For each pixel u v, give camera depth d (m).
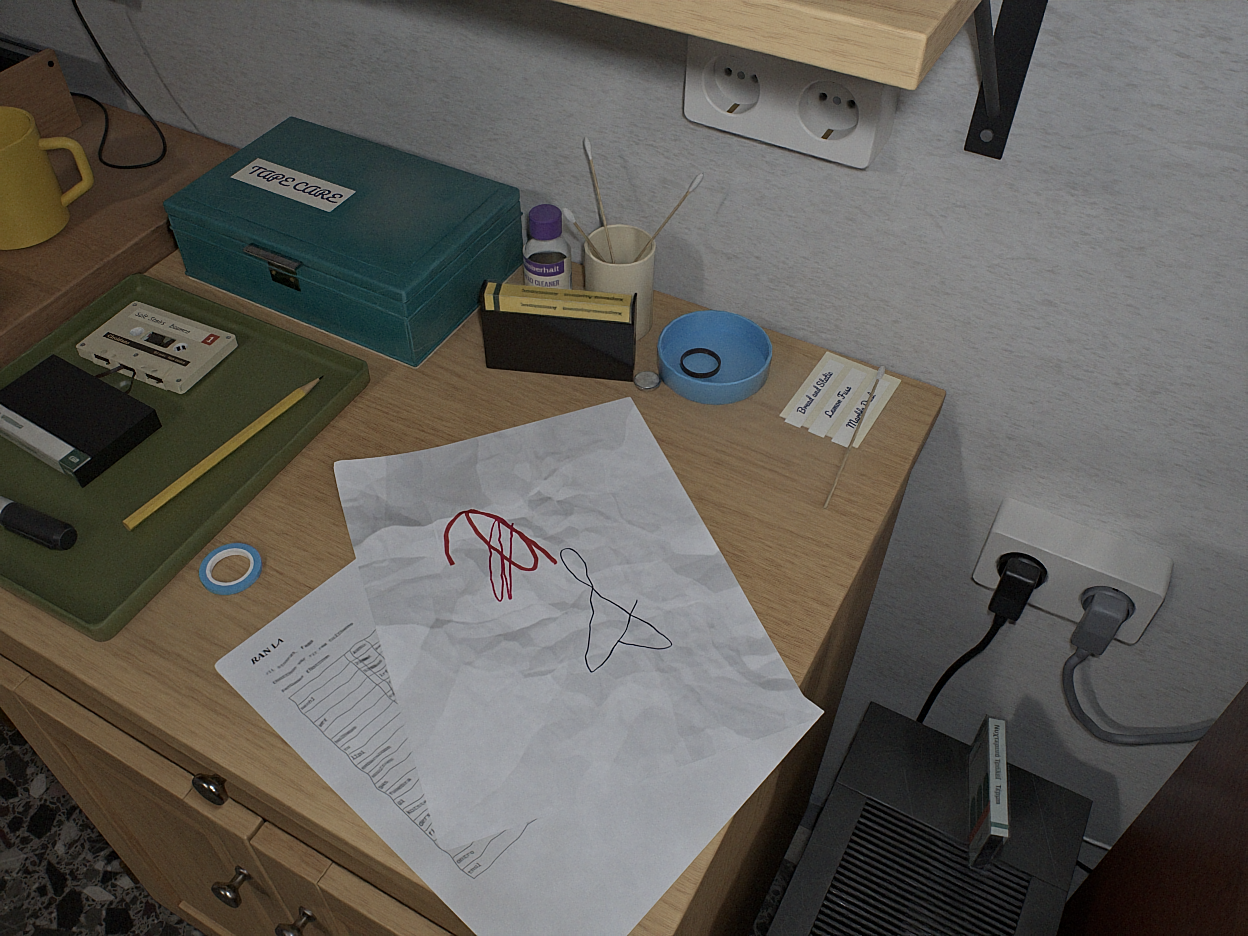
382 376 0.792
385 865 0.544
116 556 0.672
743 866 0.813
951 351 0.780
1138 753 0.958
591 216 0.869
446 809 0.560
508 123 0.849
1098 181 0.646
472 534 0.688
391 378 0.790
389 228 0.791
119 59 1.041
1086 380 0.739
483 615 0.644
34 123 0.864
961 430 0.822
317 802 0.564
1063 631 0.907
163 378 0.767
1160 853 0.795
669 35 0.727
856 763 0.928
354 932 0.802
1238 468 0.723
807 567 0.672
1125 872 0.873
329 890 0.719
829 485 0.719
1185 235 0.640
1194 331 0.677
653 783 0.571
